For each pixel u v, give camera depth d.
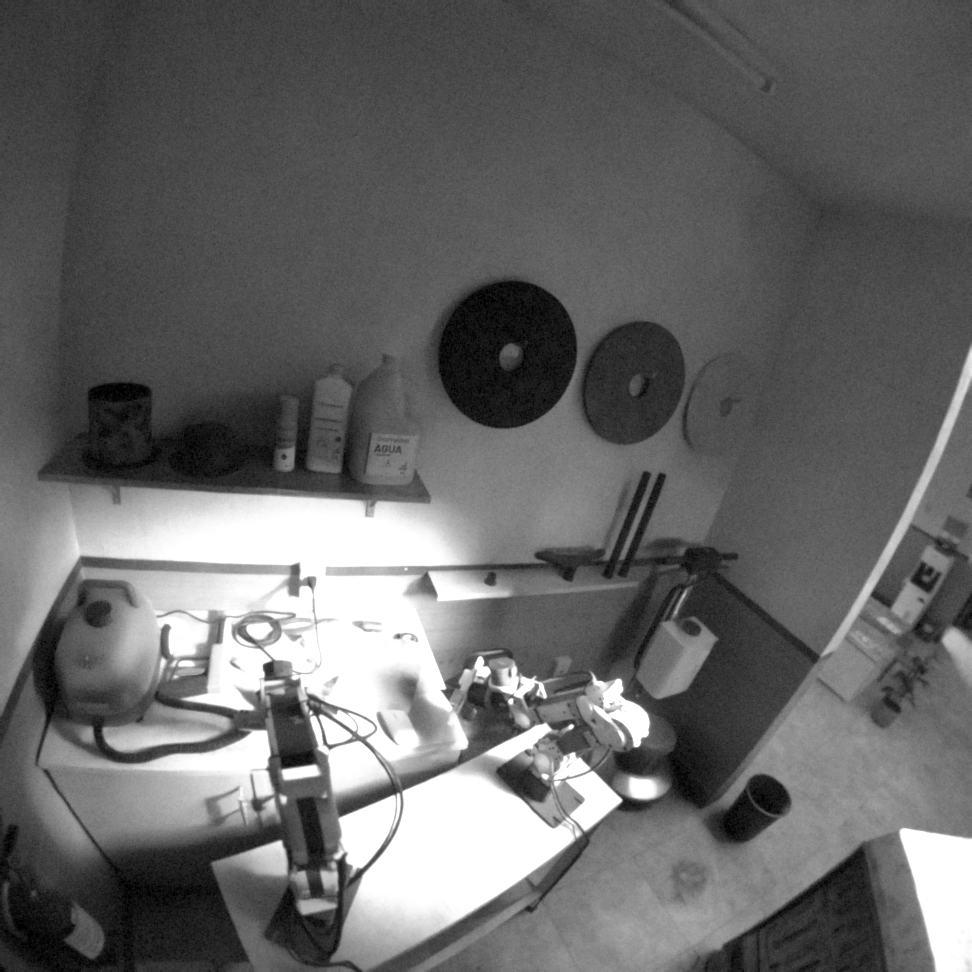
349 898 0.669
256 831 0.979
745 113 1.082
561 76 1.000
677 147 1.208
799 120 0.994
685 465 1.807
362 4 0.752
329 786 0.533
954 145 0.716
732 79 0.933
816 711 2.672
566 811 0.924
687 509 1.933
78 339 0.827
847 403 1.491
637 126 1.136
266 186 0.878
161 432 1.005
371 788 1.061
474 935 1.064
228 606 1.276
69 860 0.635
